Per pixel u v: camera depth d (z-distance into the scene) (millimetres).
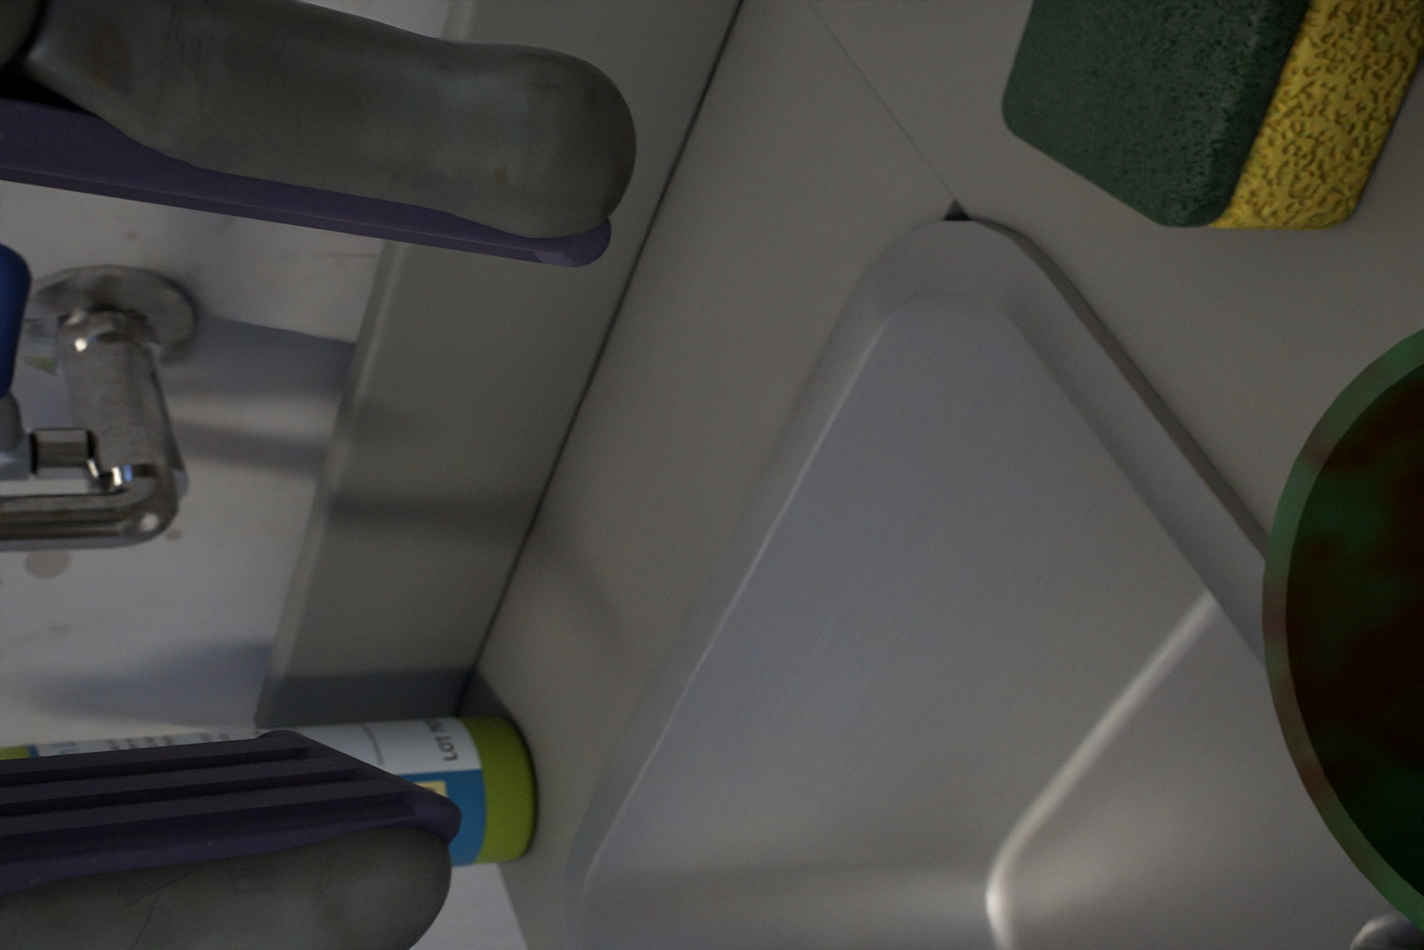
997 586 610
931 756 682
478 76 108
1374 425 227
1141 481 419
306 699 808
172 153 98
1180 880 655
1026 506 581
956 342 520
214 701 844
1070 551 602
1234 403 399
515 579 774
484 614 790
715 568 604
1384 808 230
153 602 782
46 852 106
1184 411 413
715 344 609
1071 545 600
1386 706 239
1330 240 373
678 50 590
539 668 754
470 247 114
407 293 643
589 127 113
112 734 846
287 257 657
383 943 121
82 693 818
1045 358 448
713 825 695
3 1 90
